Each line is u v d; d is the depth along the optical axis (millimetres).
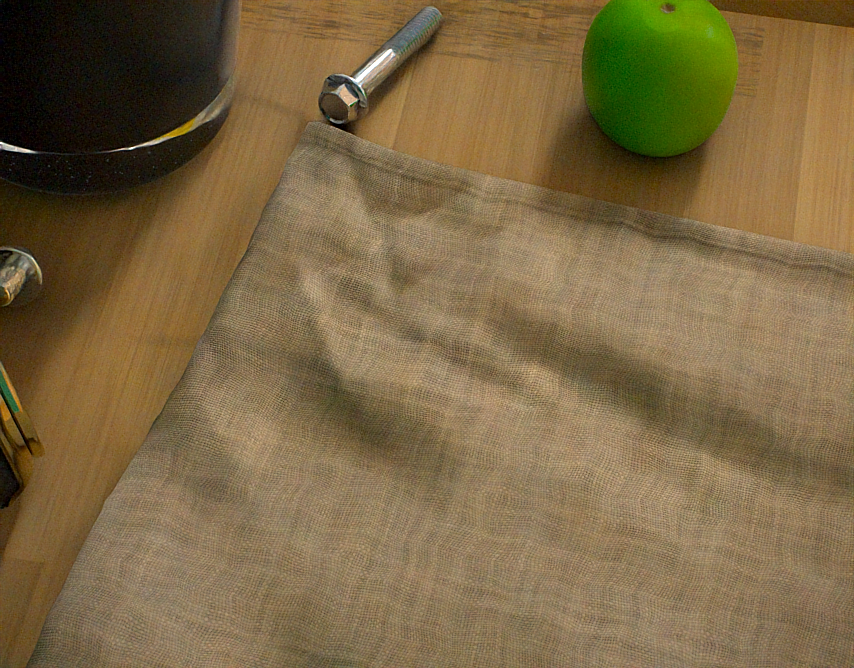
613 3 527
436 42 558
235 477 469
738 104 547
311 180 517
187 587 451
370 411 482
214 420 476
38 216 519
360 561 458
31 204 521
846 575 459
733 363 492
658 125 520
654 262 511
